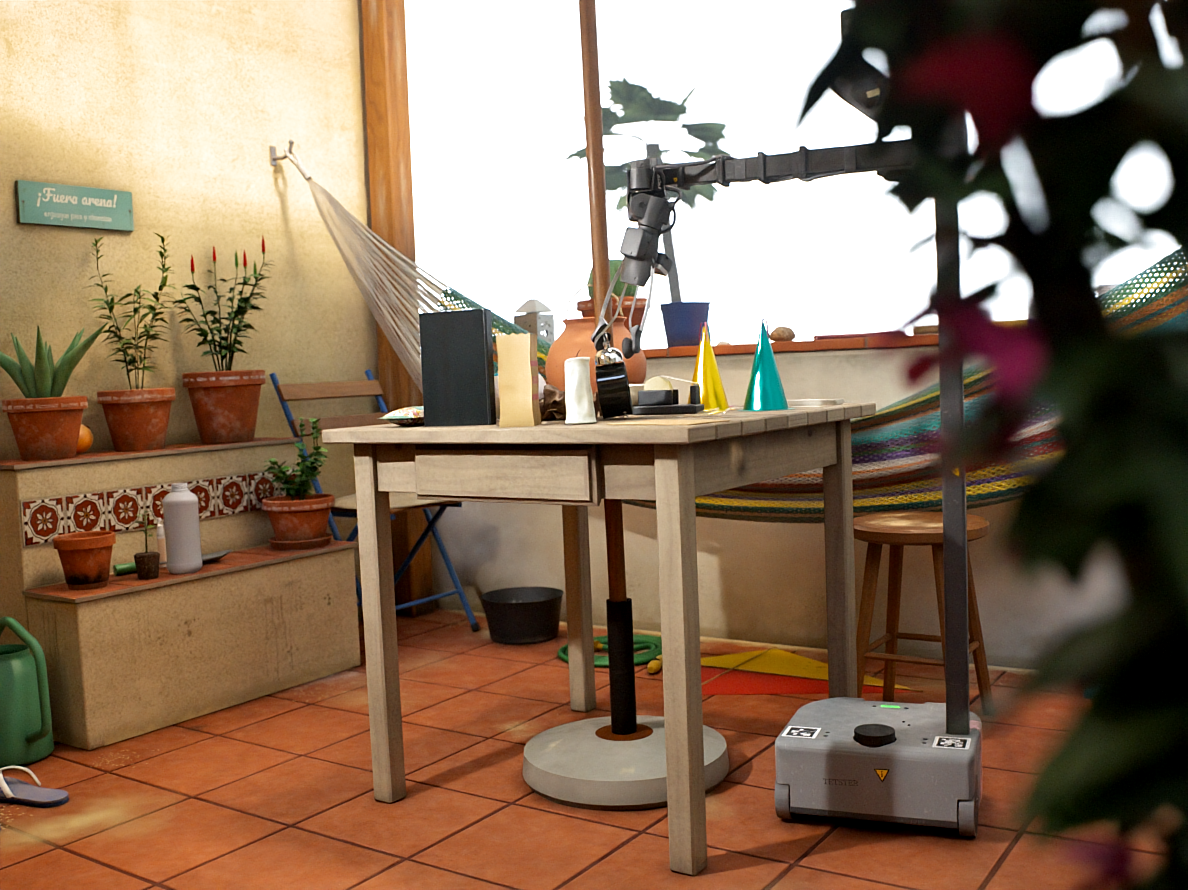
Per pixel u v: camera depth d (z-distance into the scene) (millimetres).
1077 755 254
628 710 2316
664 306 3520
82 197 3066
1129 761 277
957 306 300
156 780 2402
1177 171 220
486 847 2006
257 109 3579
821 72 354
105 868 1959
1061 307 330
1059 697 2719
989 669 2996
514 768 2407
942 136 383
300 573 3140
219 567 2939
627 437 1815
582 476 1908
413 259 3959
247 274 3550
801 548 3314
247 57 3544
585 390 1985
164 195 3300
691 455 1842
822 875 1836
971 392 2723
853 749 1981
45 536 2748
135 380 3087
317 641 3189
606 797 2142
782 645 3357
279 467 3206
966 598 1987
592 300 3606
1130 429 234
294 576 3122
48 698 2469
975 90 256
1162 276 2509
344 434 2165
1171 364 340
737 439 2004
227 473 3207
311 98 3763
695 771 1852
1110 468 324
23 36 2936
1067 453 342
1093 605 2874
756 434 2066
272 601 3059
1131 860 345
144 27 3238
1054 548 243
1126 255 325
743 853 1940
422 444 2111
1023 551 275
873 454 2816
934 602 3105
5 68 2897
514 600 3714
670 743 1857
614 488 1899
